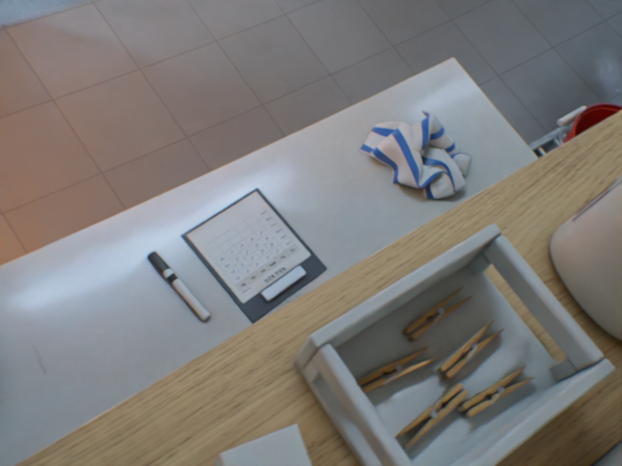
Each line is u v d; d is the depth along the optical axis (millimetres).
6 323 1010
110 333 1033
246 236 1143
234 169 1197
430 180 1231
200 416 538
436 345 592
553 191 705
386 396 563
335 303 602
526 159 1341
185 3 2489
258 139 2314
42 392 980
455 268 601
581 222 612
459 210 671
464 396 567
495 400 570
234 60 2431
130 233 1106
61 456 507
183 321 1063
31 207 2046
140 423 527
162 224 1124
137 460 516
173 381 545
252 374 560
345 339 562
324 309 597
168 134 2248
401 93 1348
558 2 2889
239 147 2284
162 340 1044
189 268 1102
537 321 637
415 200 1249
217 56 2422
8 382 977
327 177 1230
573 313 648
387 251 635
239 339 570
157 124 2255
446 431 562
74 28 2342
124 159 2176
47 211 2051
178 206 1144
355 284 614
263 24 2526
